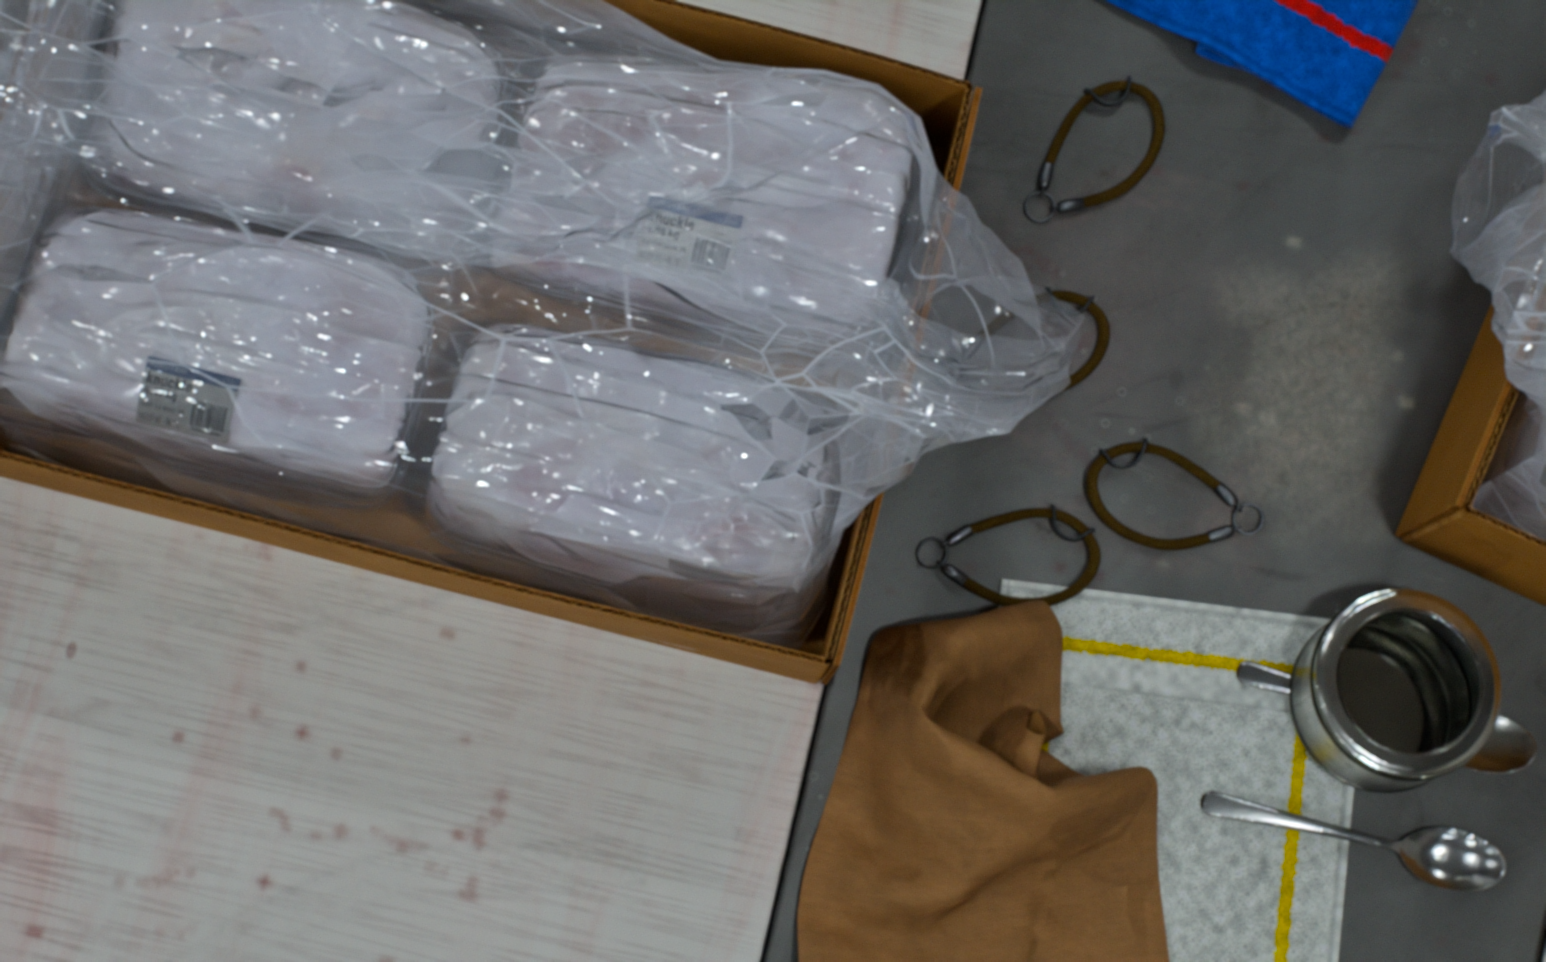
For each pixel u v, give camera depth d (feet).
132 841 6.260
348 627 6.339
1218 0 6.527
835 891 6.270
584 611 5.913
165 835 6.264
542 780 6.308
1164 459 6.452
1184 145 6.553
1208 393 6.476
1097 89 6.528
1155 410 6.466
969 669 6.216
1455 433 6.249
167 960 6.228
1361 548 6.439
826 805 6.314
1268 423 6.471
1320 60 6.546
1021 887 6.269
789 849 6.315
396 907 6.260
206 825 6.270
